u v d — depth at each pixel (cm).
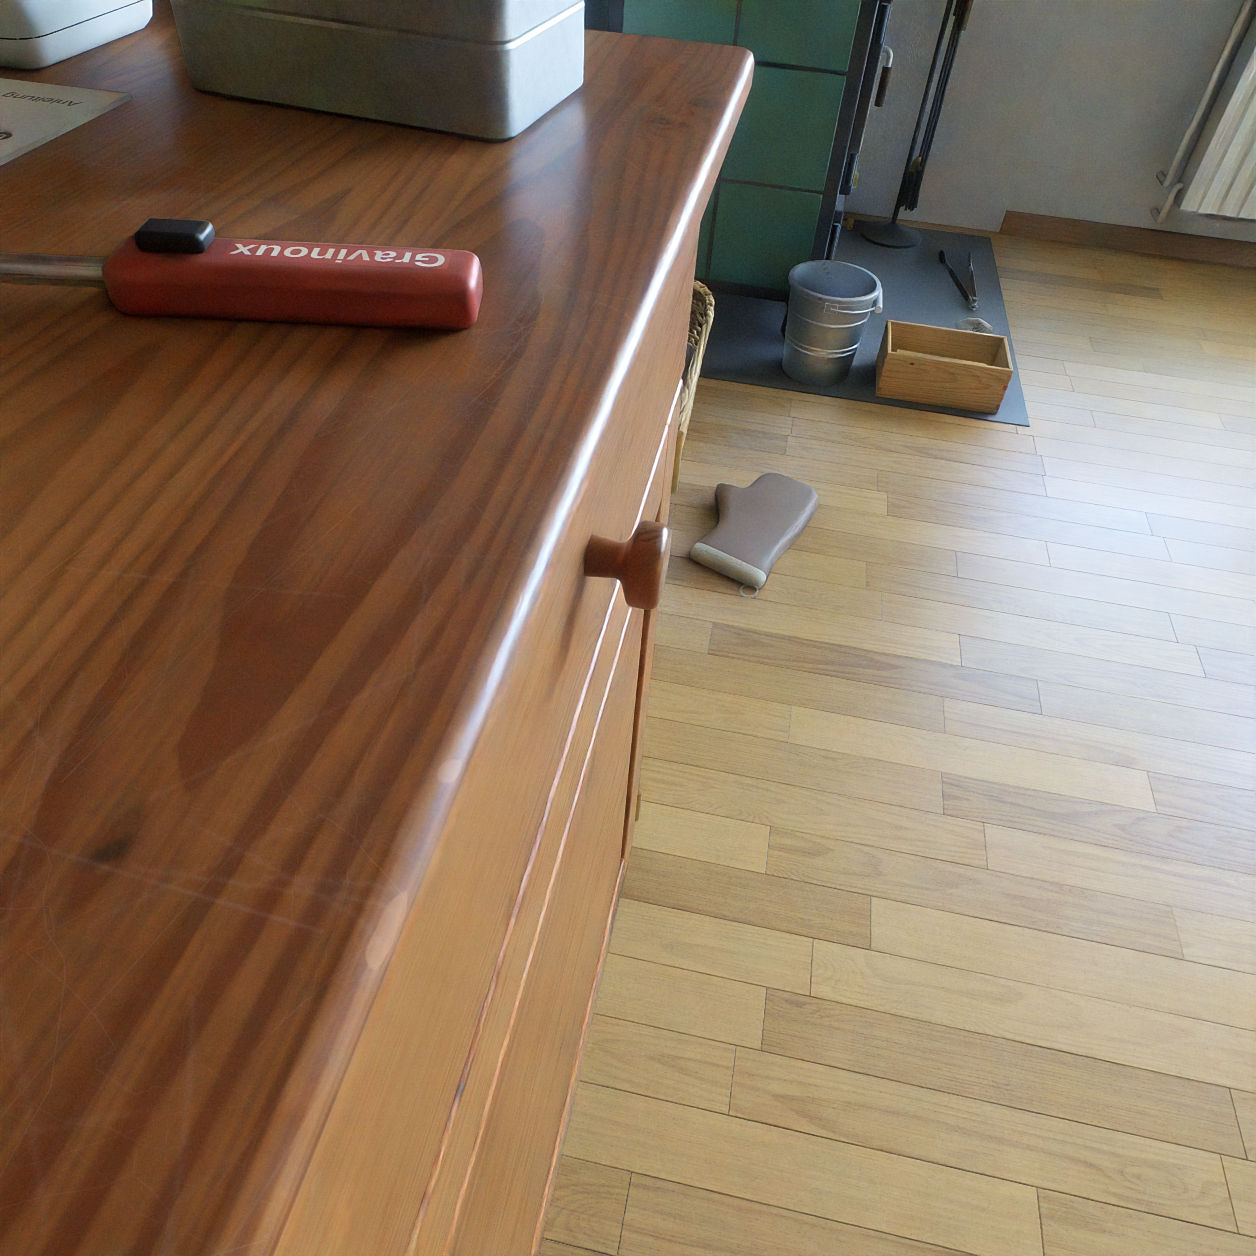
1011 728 129.8
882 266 238.6
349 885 13.6
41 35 38.9
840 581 150.2
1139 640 144.2
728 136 42.5
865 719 129.5
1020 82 235.4
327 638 17.1
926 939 106.4
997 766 124.9
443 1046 25.6
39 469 20.3
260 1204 10.8
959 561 155.5
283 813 14.4
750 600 145.7
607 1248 83.3
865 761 124.2
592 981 82.9
